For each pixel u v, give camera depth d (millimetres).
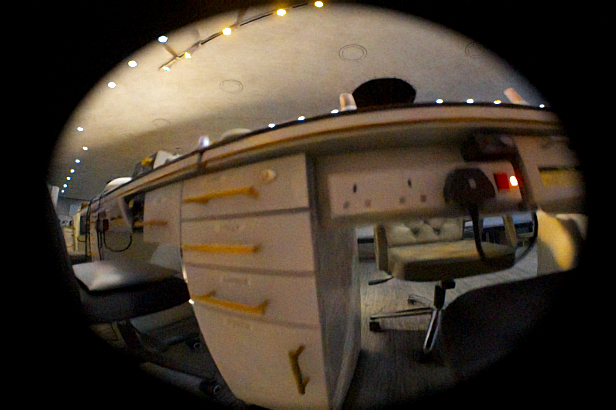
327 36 904
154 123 1819
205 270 255
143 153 2595
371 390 281
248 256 233
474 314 163
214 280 248
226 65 1150
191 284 264
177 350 441
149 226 323
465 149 186
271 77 1429
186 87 1332
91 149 1880
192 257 267
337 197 208
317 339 190
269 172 235
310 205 222
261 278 224
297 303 205
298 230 217
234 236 244
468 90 1420
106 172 2972
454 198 150
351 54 1125
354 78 1492
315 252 216
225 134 277
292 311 206
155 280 369
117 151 2250
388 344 535
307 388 177
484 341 104
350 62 1244
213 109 1845
